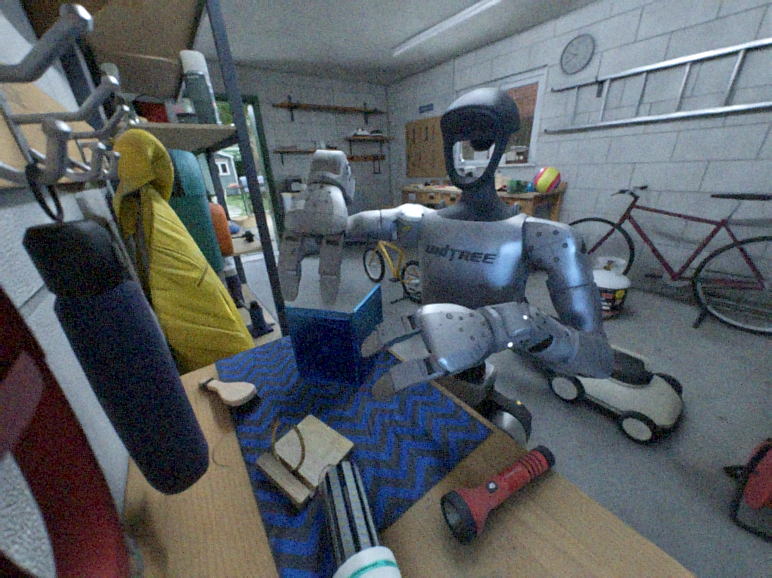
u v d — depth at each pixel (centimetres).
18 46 44.0
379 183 514.5
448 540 29.8
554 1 242.5
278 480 34.5
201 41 283.9
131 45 128.1
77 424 12.8
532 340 38.8
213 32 87.1
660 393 136.5
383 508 32.6
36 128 33.1
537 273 326.2
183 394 26.4
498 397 65.3
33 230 18.1
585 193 288.9
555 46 276.2
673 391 138.9
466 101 43.1
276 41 291.2
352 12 243.1
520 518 31.3
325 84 413.2
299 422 44.2
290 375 54.3
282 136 399.5
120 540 13.1
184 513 33.3
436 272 55.6
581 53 260.3
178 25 112.6
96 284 20.0
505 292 50.3
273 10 234.5
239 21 249.3
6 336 10.4
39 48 16.8
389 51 330.9
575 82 264.5
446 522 31.0
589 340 42.1
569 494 33.3
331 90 420.4
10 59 38.8
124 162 48.6
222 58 89.1
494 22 273.8
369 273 329.0
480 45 327.0
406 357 196.1
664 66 221.0
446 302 57.1
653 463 122.5
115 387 21.9
